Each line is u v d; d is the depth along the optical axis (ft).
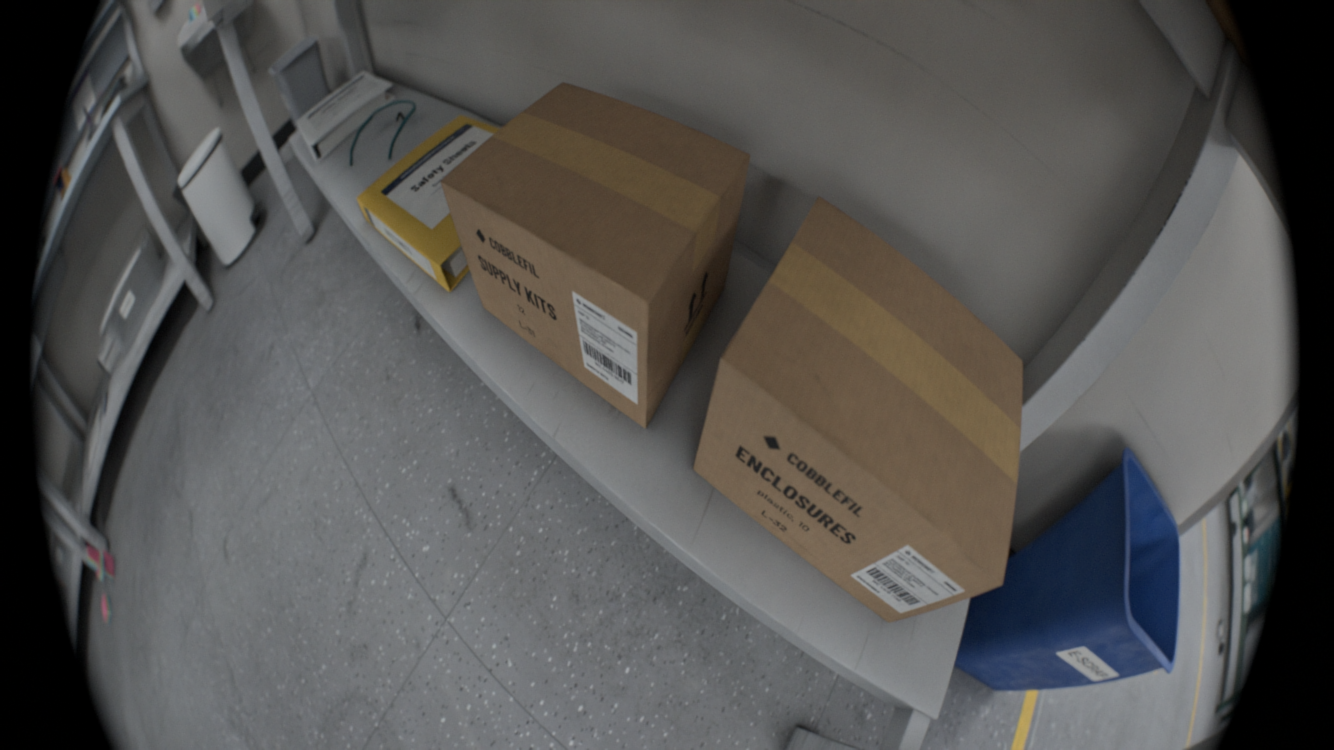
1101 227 0.739
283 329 2.655
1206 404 0.451
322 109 2.440
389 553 1.976
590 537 2.164
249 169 3.780
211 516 1.728
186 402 2.121
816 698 1.777
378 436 2.314
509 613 1.925
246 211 3.044
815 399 0.850
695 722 1.726
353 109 2.354
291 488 2.032
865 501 0.832
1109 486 0.926
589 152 1.221
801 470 0.931
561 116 1.330
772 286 0.992
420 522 2.094
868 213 1.425
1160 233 0.427
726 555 1.222
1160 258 0.452
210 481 1.858
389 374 2.539
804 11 1.098
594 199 1.110
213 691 1.058
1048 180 0.838
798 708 1.755
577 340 1.277
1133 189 0.569
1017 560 1.495
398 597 1.865
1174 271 0.414
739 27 1.274
